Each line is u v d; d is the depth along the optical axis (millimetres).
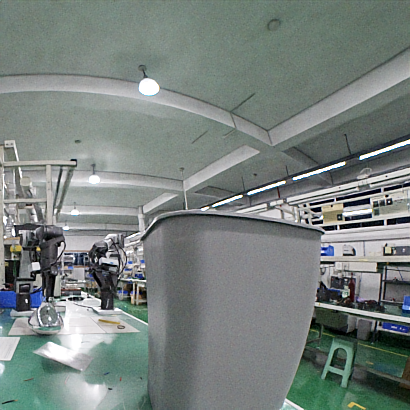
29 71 1921
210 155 3301
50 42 1444
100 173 4914
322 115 822
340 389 826
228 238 176
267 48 639
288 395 1155
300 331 155
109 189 6127
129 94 1970
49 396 397
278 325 168
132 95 1970
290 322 160
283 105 1188
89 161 4438
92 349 644
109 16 997
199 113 1941
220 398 204
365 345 1206
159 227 235
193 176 4362
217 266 186
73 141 3641
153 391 318
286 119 1380
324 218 1153
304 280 146
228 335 192
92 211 7897
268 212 4114
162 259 240
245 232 168
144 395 373
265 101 1317
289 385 169
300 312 153
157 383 289
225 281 185
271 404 179
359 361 990
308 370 1367
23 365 545
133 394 382
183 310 214
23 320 1065
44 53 1617
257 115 1655
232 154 2902
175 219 202
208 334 200
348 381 843
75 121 3004
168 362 243
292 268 151
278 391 174
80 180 4954
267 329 174
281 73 794
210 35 835
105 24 1110
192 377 215
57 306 1279
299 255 144
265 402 182
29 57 1682
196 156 3497
